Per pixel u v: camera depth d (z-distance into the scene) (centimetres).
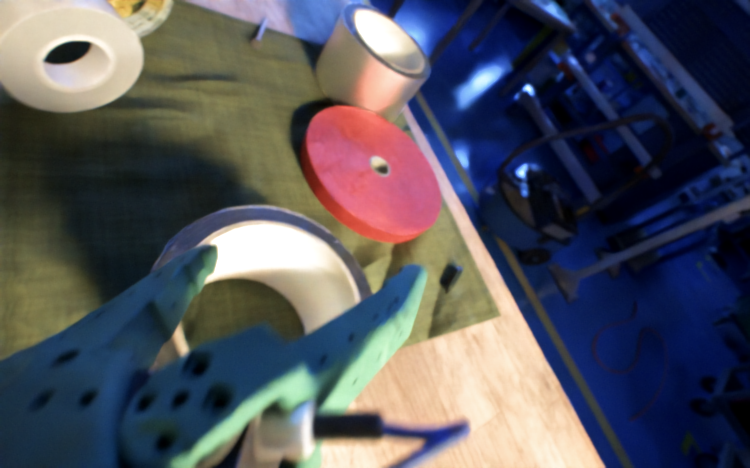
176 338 13.7
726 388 240.1
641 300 279.2
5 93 21.2
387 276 30.1
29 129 21.0
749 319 317.0
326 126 32.9
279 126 32.0
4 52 17.6
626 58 291.0
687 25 262.8
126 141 23.7
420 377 27.0
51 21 17.9
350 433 7.5
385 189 32.7
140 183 22.9
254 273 22.9
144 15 29.7
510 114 322.0
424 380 27.1
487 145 268.9
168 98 27.2
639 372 224.0
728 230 549.6
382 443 23.0
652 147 283.9
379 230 29.9
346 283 19.6
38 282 17.7
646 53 321.7
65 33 18.7
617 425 185.9
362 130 35.3
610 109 273.4
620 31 278.5
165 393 6.5
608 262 205.6
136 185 22.7
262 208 18.8
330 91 37.3
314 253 20.2
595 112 514.6
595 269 209.8
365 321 10.0
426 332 29.3
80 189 20.8
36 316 17.1
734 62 246.8
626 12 262.4
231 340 7.7
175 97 27.6
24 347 16.3
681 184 273.0
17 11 17.0
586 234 285.4
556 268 226.9
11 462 5.6
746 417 221.4
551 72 347.1
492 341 33.1
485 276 37.4
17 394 6.6
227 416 6.2
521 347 34.9
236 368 7.0
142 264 20.6
